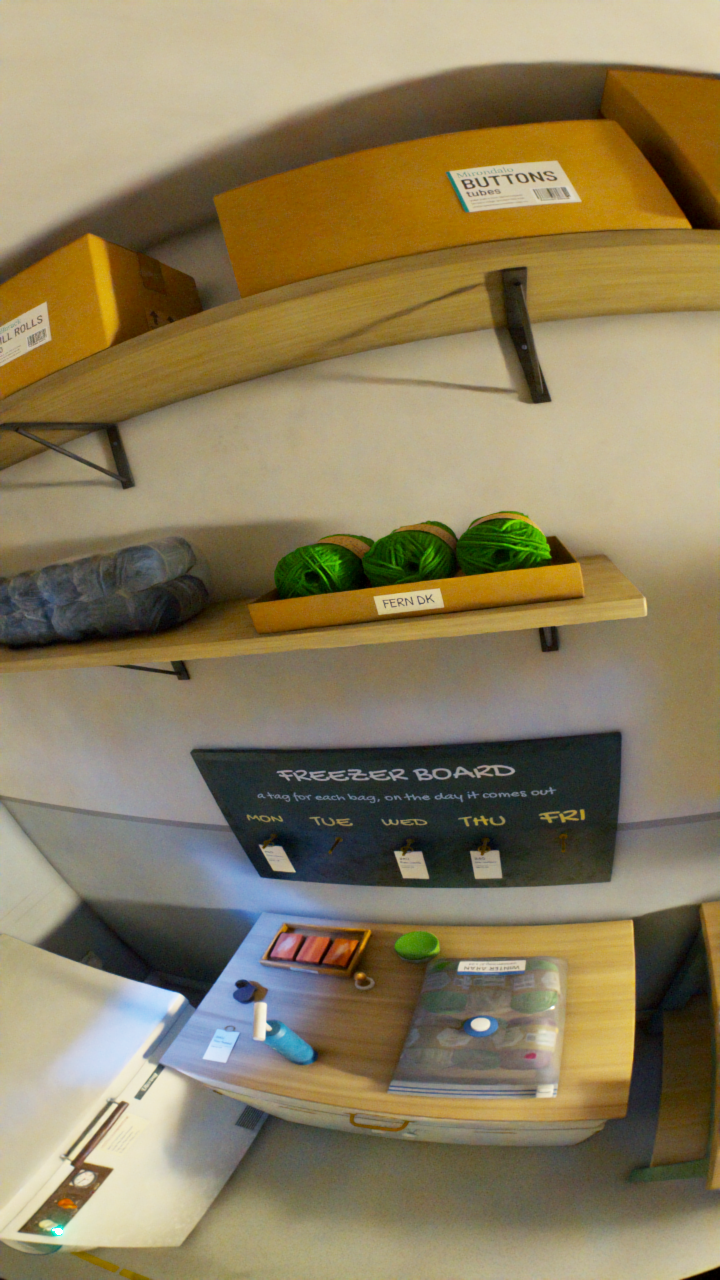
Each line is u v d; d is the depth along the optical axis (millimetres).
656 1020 940
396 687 807
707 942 699
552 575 471
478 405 622
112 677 960
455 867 907
